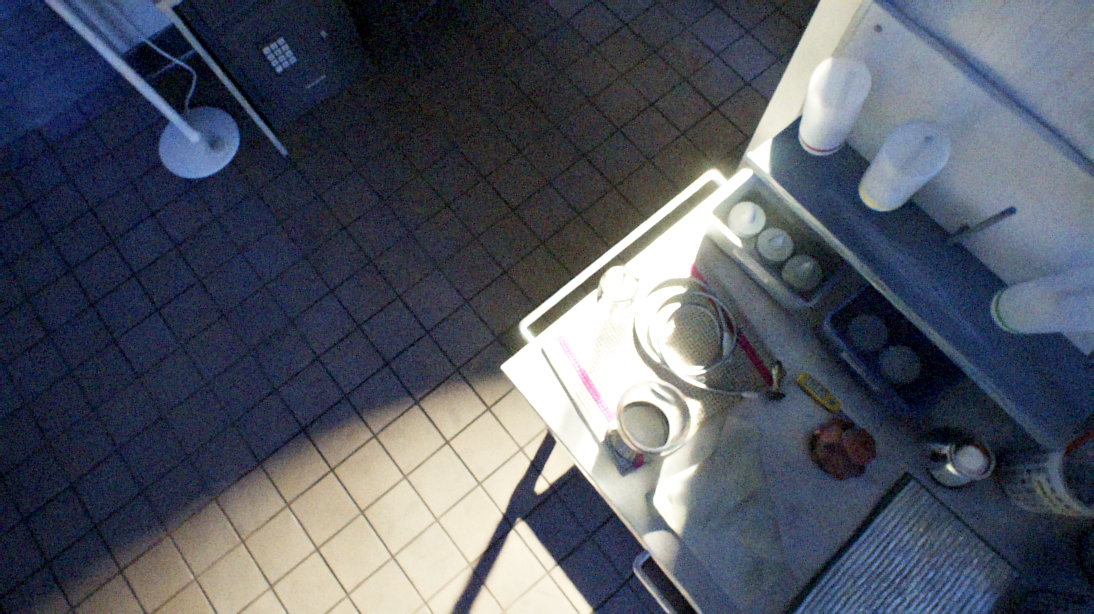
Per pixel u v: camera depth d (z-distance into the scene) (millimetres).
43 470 1910
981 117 747
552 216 2115
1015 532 954
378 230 2116
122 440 1930
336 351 1996
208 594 1794
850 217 919
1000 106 719
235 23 1820
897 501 961
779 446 1000
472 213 2126
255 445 1915
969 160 799
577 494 1849
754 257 1016
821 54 900
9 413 1965
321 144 2221
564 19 2355
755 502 956
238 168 2205
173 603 1790
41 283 2091
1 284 2095
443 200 2147
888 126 869
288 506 1864
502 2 2382
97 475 1901
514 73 2286
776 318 1062
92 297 2072
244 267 2089
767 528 937
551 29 2339
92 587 1808
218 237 2124
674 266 1094
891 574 933
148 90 1936
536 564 1795
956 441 932
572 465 1874
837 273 1046
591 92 2254
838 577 932
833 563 938
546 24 2346
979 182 808
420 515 1843
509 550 1808
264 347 2006
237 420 1940
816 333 1041
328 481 1878
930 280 887
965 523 949
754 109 2216
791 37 2301
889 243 905
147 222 2148
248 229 2130
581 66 2288
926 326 860
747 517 952
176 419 1945
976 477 916
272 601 1785
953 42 733
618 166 2164
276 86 2083
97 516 1866
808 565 948
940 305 876
